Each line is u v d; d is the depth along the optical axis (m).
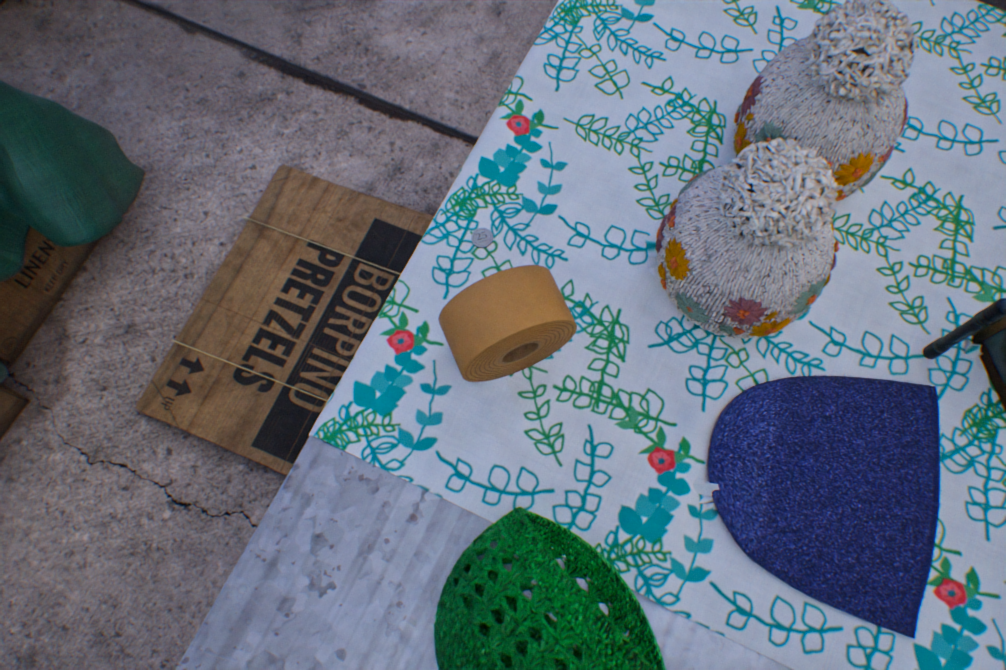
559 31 0.916
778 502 0.719
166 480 1.516
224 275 1.626
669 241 0.743
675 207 0.743
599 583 0.706
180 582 1.451
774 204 0.627
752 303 0.704
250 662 0.685
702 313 0.748
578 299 0.804
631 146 0.867
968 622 0.699
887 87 0.699
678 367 0.779
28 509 1.496
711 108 0.884
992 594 0.707
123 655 1.408
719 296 0.716
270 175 1.749
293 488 0.737
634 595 0.702
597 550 0.717
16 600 1.439
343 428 0.756
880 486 0.725
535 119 0.878
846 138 0.744
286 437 1.509
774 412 0.741
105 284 1.656
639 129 0.874
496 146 0.861
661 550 0.710
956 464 0.747
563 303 0.706
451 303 0.693
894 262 0.820
